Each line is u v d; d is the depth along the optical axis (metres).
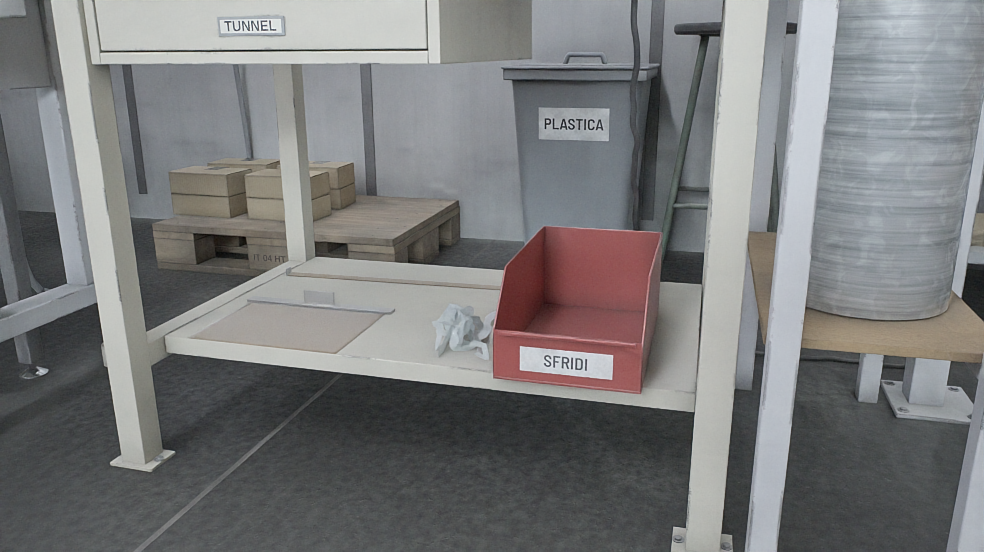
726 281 0.916
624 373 1.043
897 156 0.900
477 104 2.621
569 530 1.082
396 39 0.951
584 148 2.172
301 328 1.298
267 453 1.292
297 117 1.630
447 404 1.469
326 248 2.468
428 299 1.447
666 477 1.215
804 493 1.170
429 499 1.158
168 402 1.480
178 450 1.302
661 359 1.164
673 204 2.145
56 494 1.173
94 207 1.131
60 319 1.939
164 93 2.931
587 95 2.120
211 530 1.084
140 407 1.224
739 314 0.922
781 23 1.329
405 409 1.449
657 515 1.116
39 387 1.547
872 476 1.215
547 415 1.423
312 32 0.977
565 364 1.062
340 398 1.495
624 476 1.219
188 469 1.243
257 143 2.884
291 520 1.107
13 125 3.161
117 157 1.139
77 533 1.077
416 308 1.397
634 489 1.183
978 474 0.855
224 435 1.352
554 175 2.222
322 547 1.047
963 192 0.937
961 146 0.907
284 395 1.509
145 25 1.037
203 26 1.015
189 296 2.117
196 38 1.022
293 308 1.396
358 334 1.270
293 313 1.372
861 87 0.900
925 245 0.929
